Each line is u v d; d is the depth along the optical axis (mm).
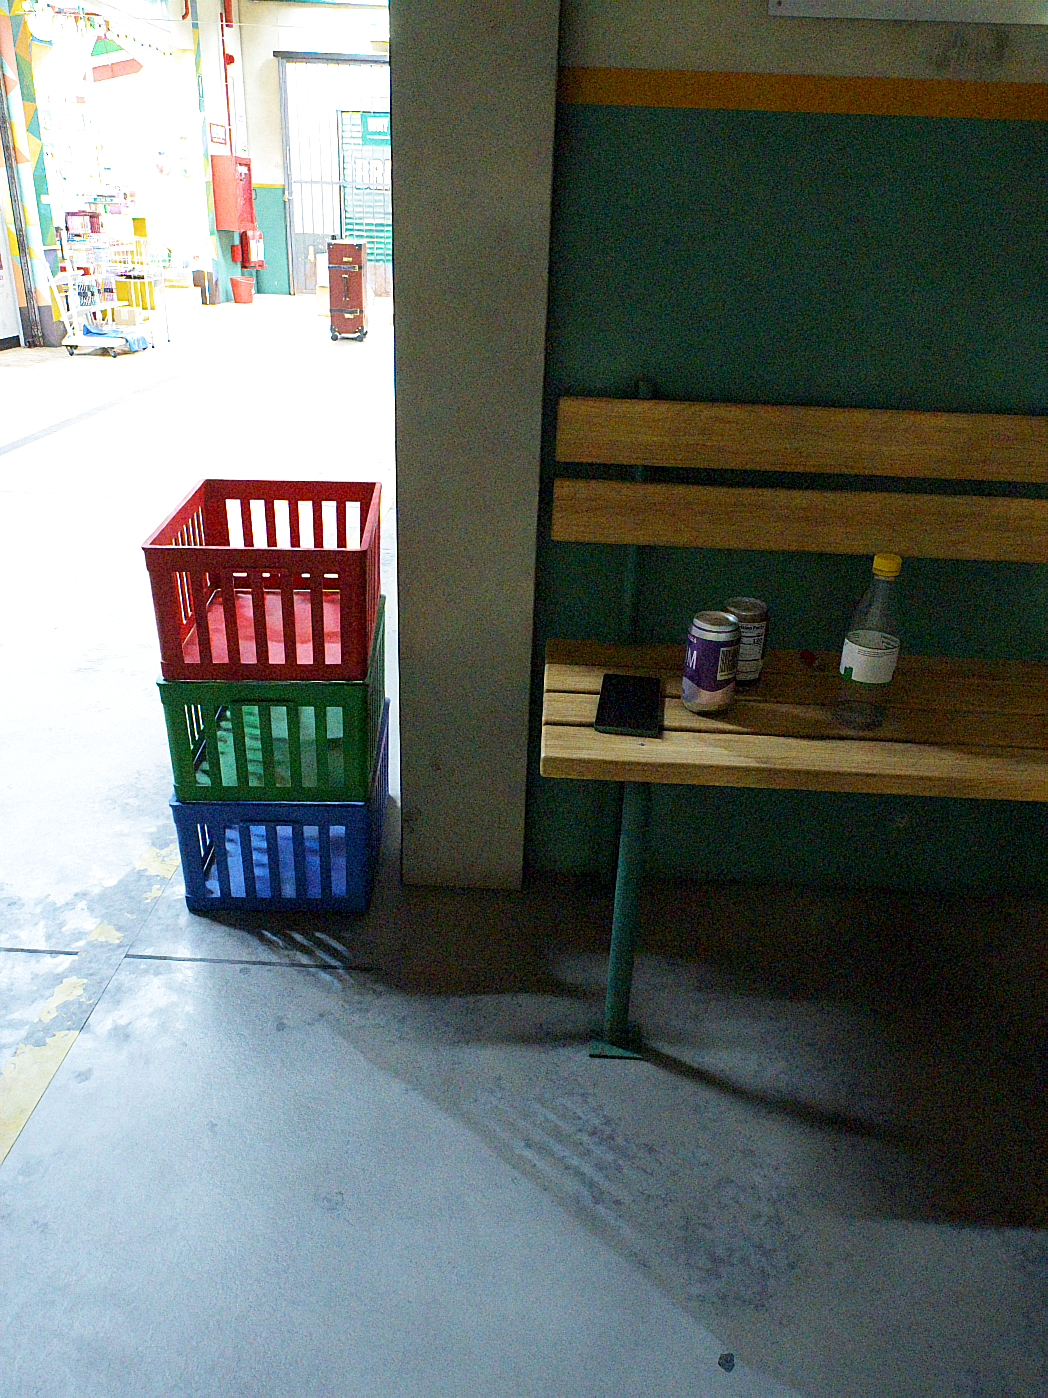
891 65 1296
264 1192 1211
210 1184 1218
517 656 1585
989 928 1716
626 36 1295
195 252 10727
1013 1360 1063
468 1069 1395
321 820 1612
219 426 5249
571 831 1781
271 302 11654
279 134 11920
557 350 1453
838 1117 1343
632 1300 1107
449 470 1470
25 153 7145
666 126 1333
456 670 1599
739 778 1229
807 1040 1467
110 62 10206
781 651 1551
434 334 1394
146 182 10658
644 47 1299
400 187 1321
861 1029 1490
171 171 10607
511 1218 1192
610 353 1452
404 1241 1160
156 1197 1200
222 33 10793
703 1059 1427
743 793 1736
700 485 1474
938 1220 1209
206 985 1526
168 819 1926
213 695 1519
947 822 1744
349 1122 1308
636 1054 1424
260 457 4652
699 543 1496
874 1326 1090
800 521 1482
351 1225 1176
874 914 1739
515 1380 1027
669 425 1447
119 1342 1047
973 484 1508
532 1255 1150
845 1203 1225
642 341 1443
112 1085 1348
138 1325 1064
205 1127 1293
